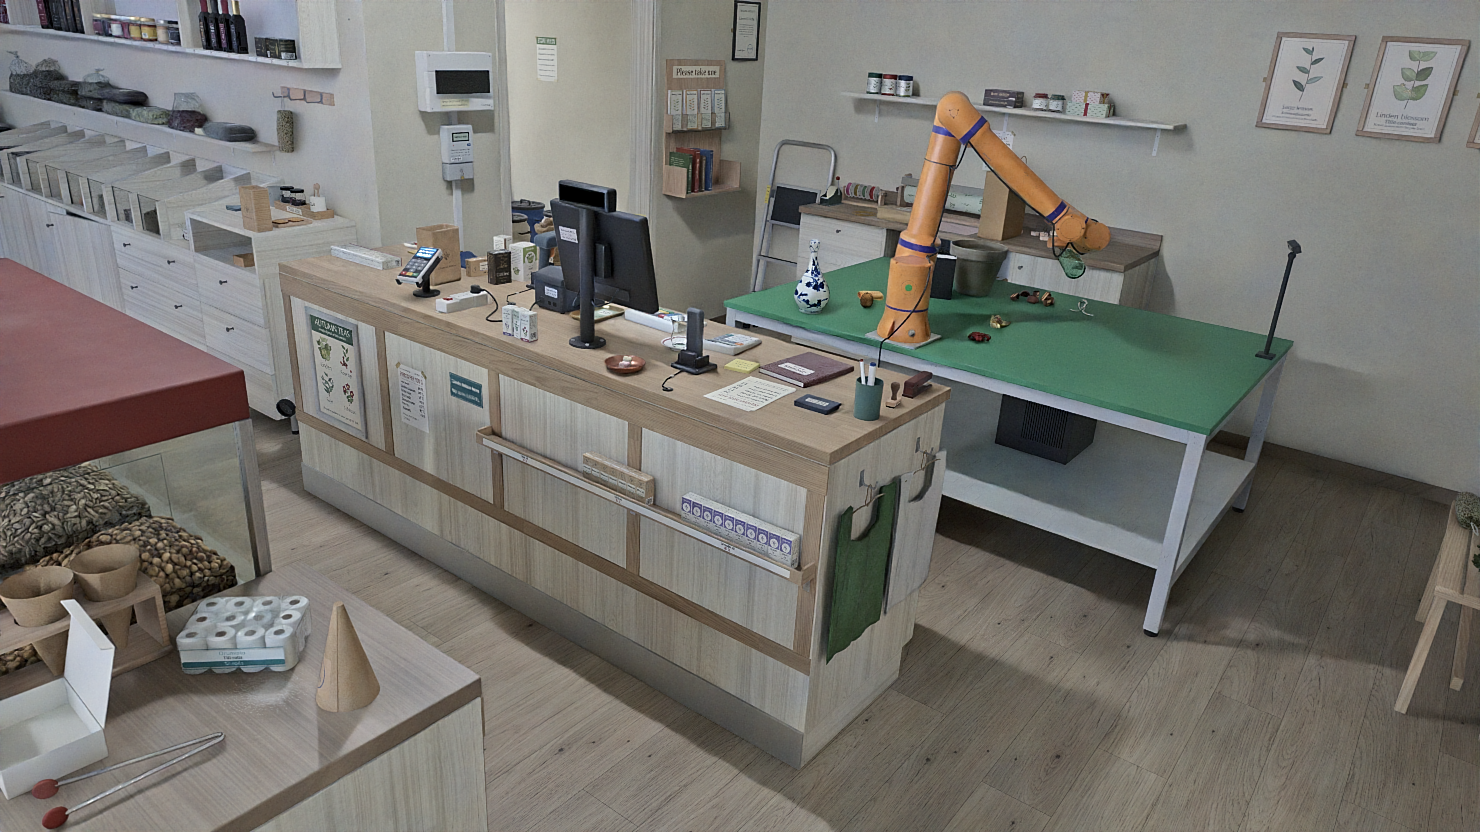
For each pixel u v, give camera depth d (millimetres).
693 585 2667
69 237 4993
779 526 2419
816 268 3868
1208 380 3410
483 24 4344
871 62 5549
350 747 1311
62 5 5190
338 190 4327
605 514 2816
